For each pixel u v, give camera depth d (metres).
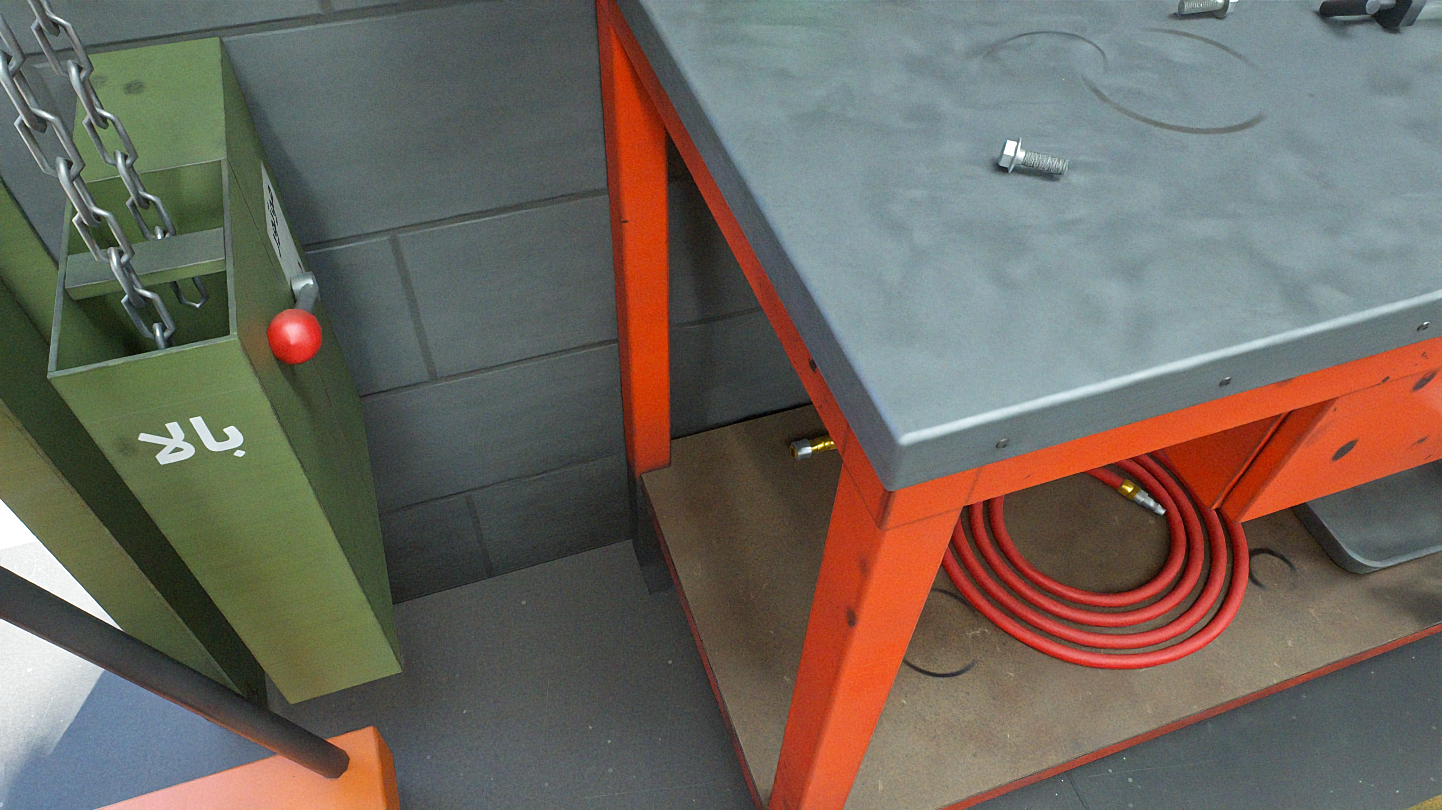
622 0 0.626
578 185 0.894
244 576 0.654
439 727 1.193
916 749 0.968
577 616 1.292
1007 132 0.507
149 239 0.584
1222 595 1.088
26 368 0.774
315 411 0.699
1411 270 0.446
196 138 0.616
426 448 1.090
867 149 0.494
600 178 0.896
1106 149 0.499
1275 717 1.229
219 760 1.160
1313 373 0.479
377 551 0.842
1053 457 0.453
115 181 0.592
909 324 0.416
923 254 0.444
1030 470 0.455
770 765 0.954
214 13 0.683
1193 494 1.163
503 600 1.304
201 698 0.786
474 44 0.762
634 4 0.600
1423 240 0.460
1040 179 0.482
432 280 0.919
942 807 0.937
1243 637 1.056
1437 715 1.237
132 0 0.660
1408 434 0.598
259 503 0.607
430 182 0.840
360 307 0.914
